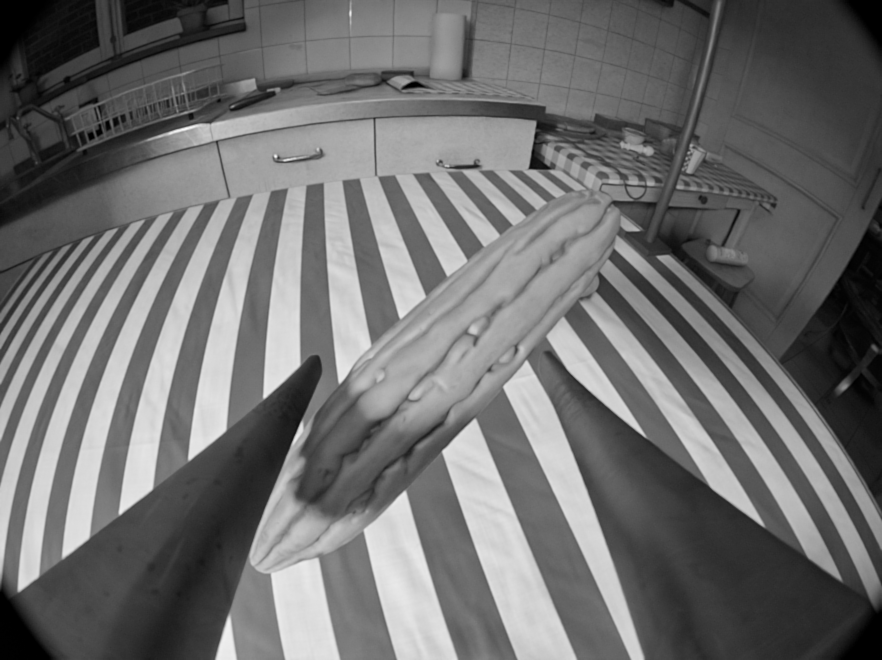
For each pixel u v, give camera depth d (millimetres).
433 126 738
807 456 245
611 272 452
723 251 1103
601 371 325
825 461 236
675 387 313
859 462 927
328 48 938
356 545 204
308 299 375
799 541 182
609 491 57
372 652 154
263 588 173
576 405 79
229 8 801
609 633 162
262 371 300
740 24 932
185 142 557
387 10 897
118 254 436
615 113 1390
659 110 1417
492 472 249
